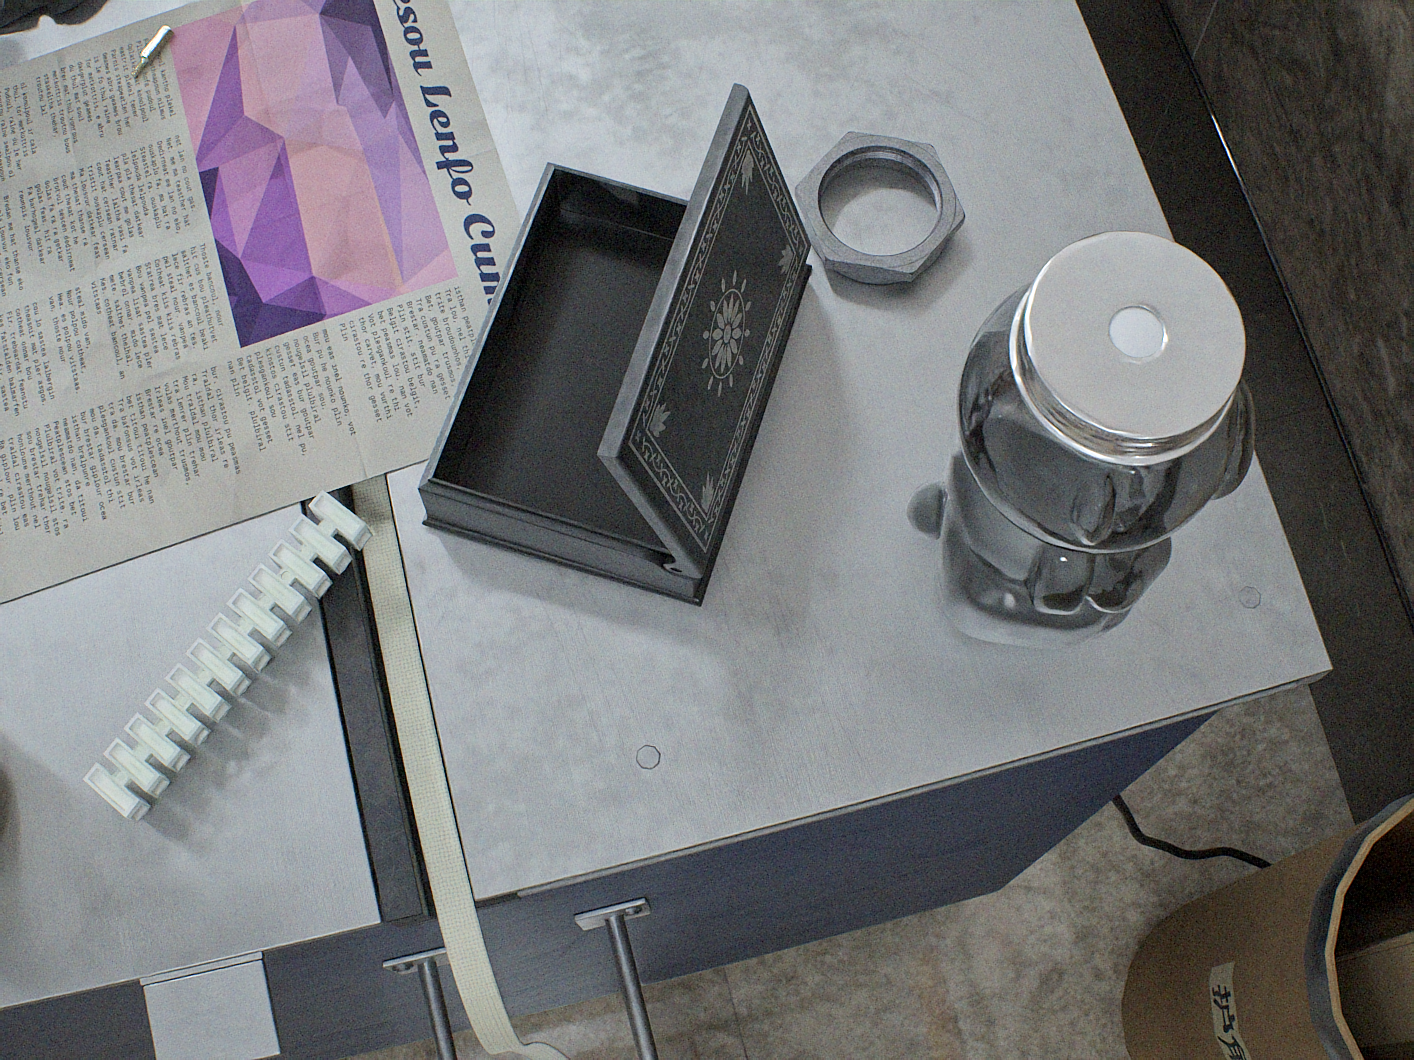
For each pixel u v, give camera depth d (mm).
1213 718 1287
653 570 522
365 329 570
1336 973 863
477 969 523
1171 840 1257
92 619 538
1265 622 536
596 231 577
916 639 535
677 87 601
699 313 471
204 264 579
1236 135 1189
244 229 583
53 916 507
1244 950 925
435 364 565
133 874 511
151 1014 497
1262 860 1217
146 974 501
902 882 901
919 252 563
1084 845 1257
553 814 518
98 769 505
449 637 536
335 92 601
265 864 513
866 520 548
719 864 644
